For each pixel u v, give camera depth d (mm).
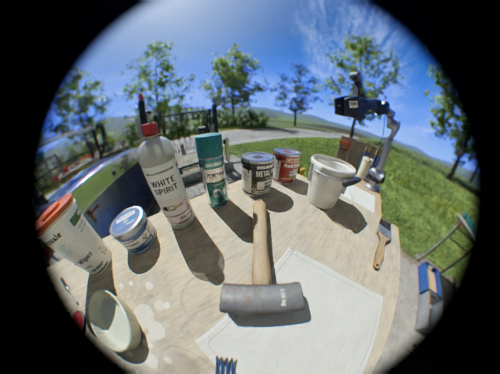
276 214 320
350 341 66
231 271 189
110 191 949
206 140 224
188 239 237
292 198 382
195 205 336
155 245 208
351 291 139
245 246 237
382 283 131
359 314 99
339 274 172
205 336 90
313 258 210
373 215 306
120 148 1354
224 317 120
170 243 221
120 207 1119
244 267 198
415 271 502
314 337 88
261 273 160
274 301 116
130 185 1183
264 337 97
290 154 387
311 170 327
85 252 78
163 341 64
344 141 1151
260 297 122
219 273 184
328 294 145
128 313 69
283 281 175
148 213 1274
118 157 700
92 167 586
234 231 268
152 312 97
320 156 360
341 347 63
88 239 93
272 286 136
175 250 209
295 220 302
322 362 51
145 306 100
